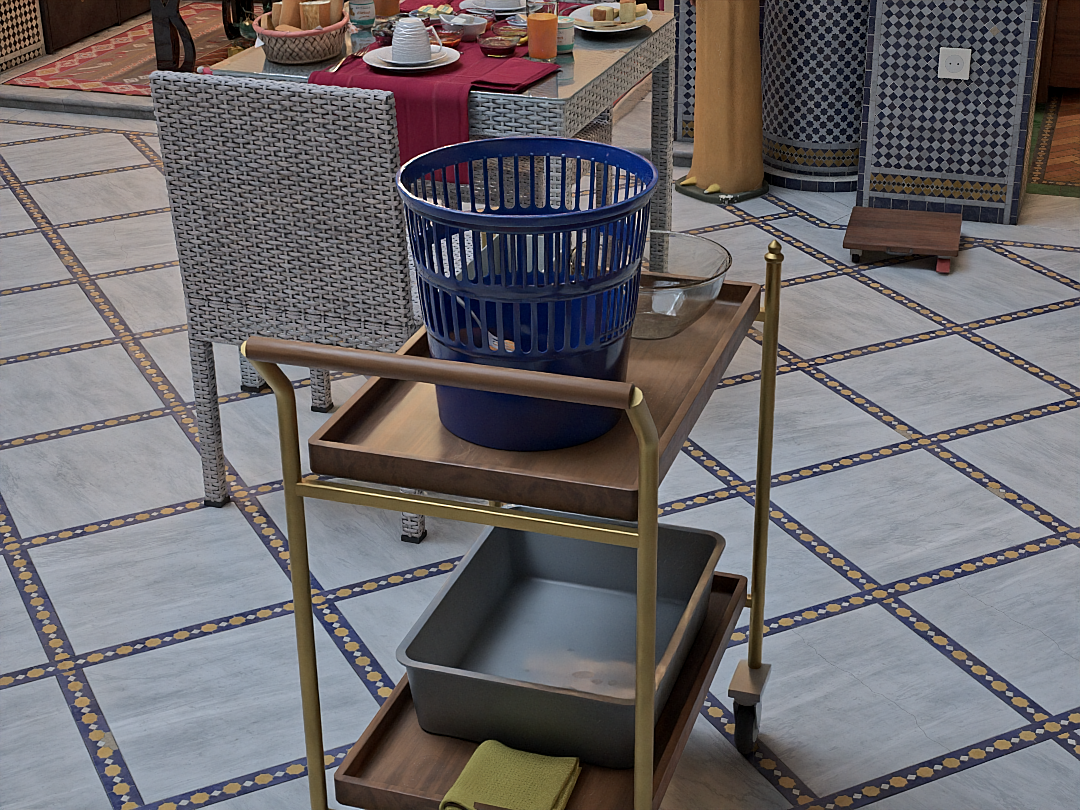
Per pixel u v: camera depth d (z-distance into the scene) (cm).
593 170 209.4
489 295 190.3
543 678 240.5
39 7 652.2
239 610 308.7
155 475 356.1
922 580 315.3
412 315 311.6
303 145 299.1
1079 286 445.4
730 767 266.0
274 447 367.1
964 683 285.6
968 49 471.3
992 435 368.3
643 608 188.4
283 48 360.7
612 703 215.1
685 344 228.2
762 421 248.5
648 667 191.6
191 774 266.1
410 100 346.3
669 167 416.5
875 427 372.4
